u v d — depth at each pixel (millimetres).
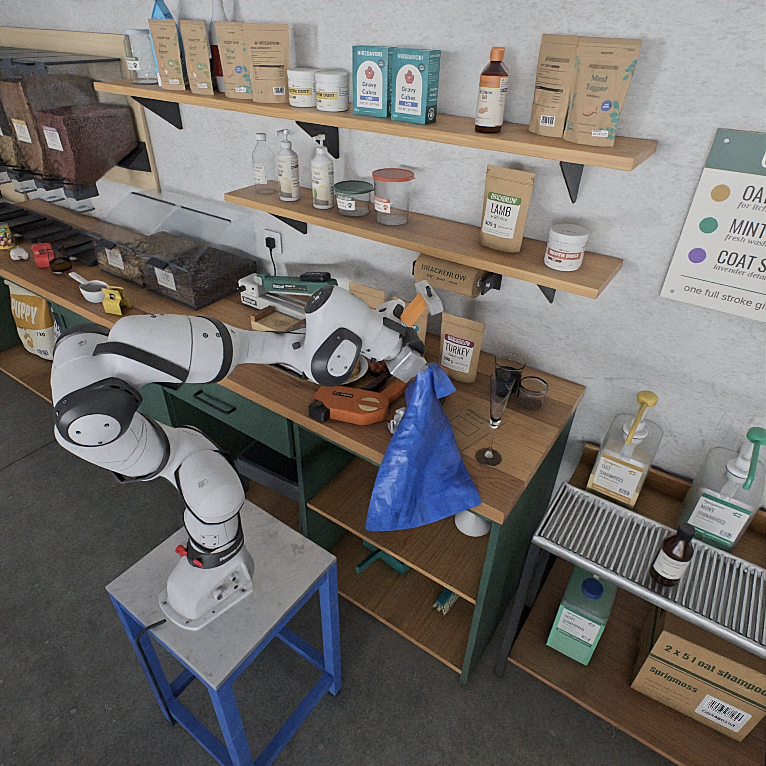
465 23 1362
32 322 2974
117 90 1896
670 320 1410
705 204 1233
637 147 1170
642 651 1597
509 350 1739
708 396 1444
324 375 964
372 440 1412
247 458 2152
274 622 1186
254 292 1957
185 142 2165
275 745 1461
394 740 1597
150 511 2300
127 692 1694
